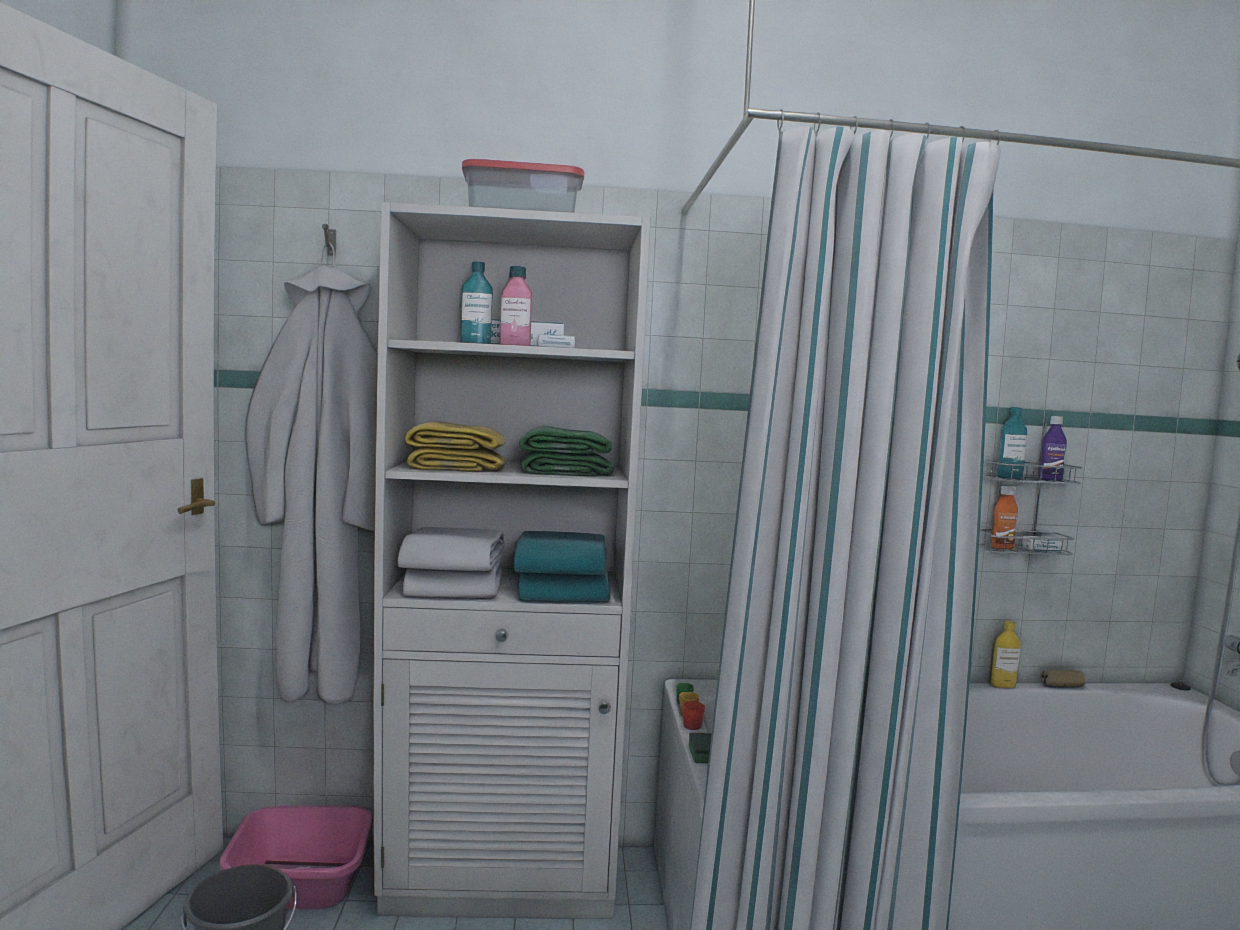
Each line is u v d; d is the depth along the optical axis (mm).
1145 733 2305
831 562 1404
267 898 1816
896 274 1344
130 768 1866
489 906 2001
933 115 2182
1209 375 2313
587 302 2165
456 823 1948
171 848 2003
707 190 2166
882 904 1469
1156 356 2295
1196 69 2214
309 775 2272
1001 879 1669
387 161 2103
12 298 1496
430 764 1928
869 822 1473
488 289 1915
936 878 1529
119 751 1831
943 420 1379
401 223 1889
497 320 1995
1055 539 2211
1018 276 2241
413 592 1870
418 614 1873
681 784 1906
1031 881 1675
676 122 2140
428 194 2112
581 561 1893
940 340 1359
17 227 1493
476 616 1882
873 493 1389
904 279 1341
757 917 1474
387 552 1898
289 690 2083
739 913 1518
